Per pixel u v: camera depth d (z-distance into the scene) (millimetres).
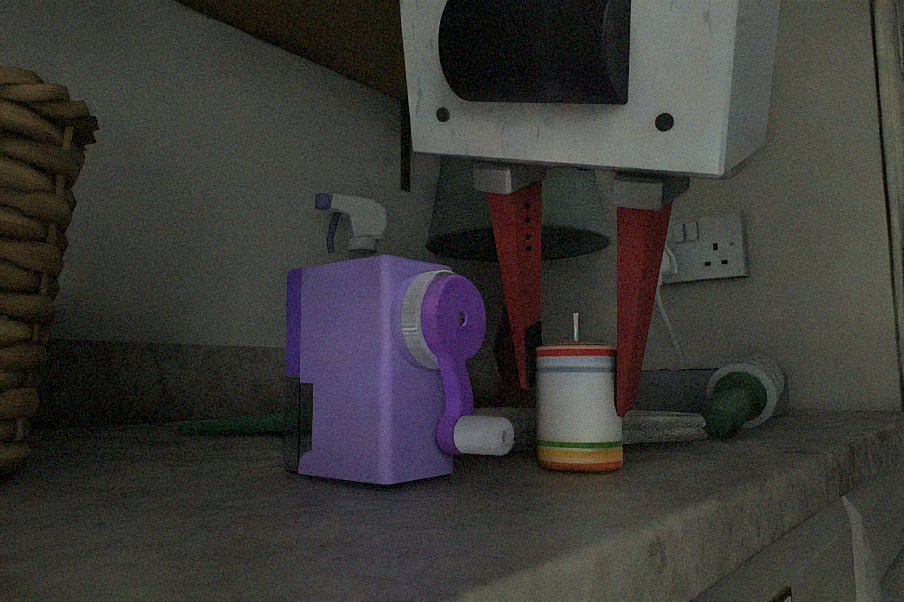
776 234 919
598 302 1078
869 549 484
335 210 775
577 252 1025
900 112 873
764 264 926
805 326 887
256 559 163
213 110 786
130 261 698
